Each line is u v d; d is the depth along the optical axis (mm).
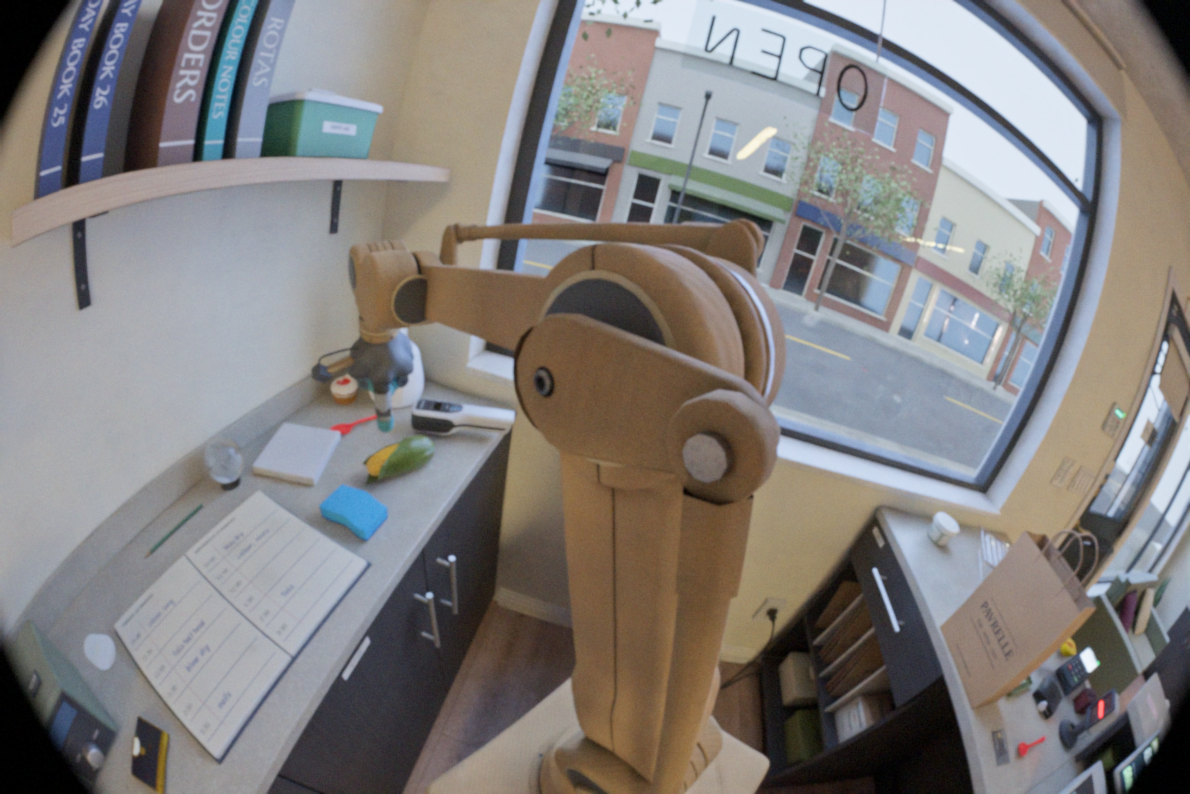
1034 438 803
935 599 626
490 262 928
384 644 494
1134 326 510
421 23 639
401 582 534
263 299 574
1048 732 218
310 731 281
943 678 474
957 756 506
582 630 220
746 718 1095
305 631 352
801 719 926
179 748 120
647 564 172
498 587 1349
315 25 391
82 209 100
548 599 1325
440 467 728
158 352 357
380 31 545
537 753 366
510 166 841
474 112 734
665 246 168
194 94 185
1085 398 673
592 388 125
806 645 1206
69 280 157
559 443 141
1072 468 755
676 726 107
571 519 203
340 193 679
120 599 209
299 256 636
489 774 325
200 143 233
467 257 875
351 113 455
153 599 248
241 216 458
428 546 623
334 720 340
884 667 670
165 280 341
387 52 602
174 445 412
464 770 320
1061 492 809
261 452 593
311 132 400
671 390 105
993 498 931
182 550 348
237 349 538
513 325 281
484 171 789
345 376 822
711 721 269
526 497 1132
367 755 428
